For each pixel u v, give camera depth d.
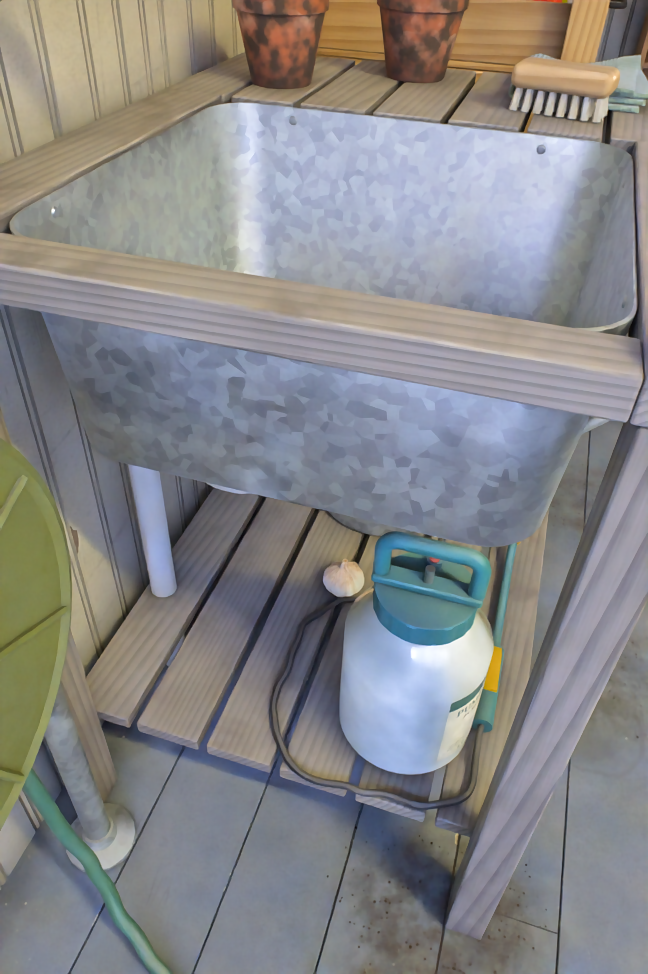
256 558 1.109
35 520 0.446
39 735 0.505
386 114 0.763
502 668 0.968
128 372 0.548
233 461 0.580
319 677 0.950
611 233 0.653
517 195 0.765
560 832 0.975
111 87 0.757
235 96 0.800
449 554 0.701
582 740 1.080
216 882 0.915
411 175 0.786
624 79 0.815
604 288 0.594
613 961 0.861
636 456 0.401
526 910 0.900
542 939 0.876
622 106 0.789
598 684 0.526
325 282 0.885
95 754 0.925
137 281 0.440
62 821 0.766
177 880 0.916
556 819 0.988
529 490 0.515
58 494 0.834
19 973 0.835
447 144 0.758
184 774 1.022
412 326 0.407
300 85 0.833
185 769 1.028
